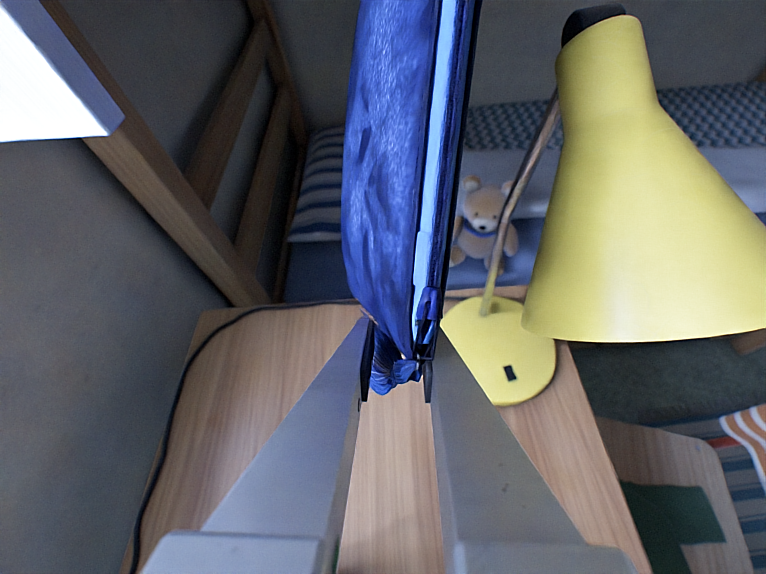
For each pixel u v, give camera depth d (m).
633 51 0.161
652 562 0.548
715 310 0.130
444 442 0.079
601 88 0.166
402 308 0.110
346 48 1.216
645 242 0.145
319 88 1.326
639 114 0.160
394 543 0.351
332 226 0.949
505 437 0.080
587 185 0.166
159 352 0.580
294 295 0.934
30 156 0.398
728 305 0.129
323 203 0.972
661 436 0.653
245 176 0.972
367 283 0.167
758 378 1.097
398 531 0.357
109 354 0.482
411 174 0.106
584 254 0.162
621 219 0.152
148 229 0.577
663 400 1.081
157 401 0.566
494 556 0.054
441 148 0.098
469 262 0.930
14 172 0.380
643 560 0.329
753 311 0.127
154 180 0.499
